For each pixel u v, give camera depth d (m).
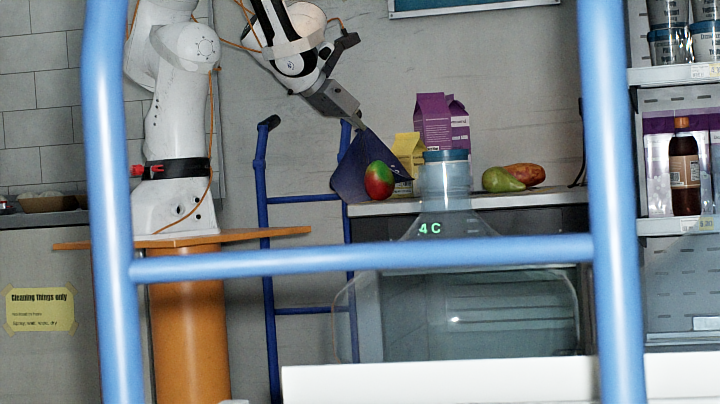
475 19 3.588
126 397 0.840
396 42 3.637
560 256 0.788
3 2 3.876
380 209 2.981
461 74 3.602
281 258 0.840
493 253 0.803
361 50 3.659
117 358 0.839
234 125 3.744
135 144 3.803
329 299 3.703
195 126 2.646
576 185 3.253
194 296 2.626
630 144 0.776
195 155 2.646
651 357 1.178
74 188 3.848
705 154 3.124
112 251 0.838
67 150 3.849
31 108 3.868
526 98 3.566
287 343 3.733
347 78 3.670
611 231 0.770
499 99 3.582
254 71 3.726
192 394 2.626
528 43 3.560
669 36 3.120
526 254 0.796
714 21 2.985
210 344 2.639
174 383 2.631
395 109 3.644
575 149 3.543
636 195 3.190
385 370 1.230
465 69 3.599
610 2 0.771
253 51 3.052
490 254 0.804
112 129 0.838
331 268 0.840
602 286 0.774
